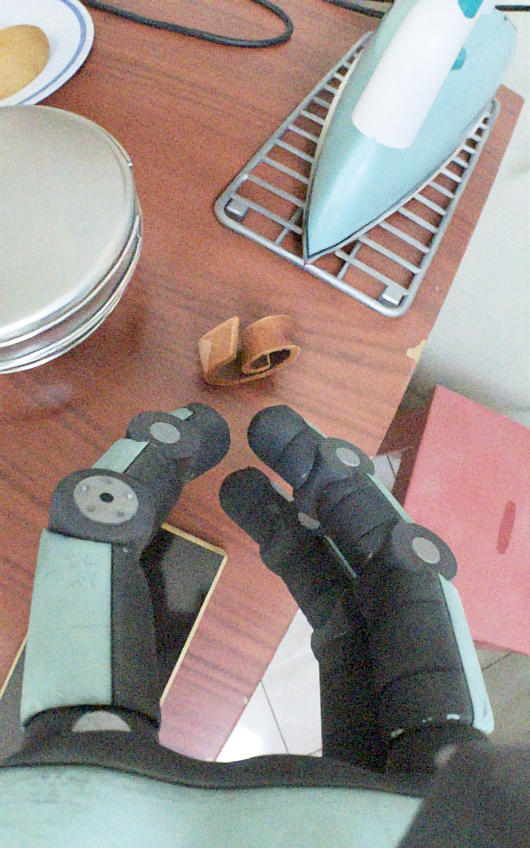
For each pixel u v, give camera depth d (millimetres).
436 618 123
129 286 294
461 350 863
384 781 82
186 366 288
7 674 228
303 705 940
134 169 317
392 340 316
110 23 355
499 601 597
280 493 195
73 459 263
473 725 101
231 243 314
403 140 257
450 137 309
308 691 950
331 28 397
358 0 432
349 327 313
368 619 137
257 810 67
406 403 1092
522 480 646
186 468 166
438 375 963
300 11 398
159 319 292
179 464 161
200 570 251
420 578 134
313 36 389
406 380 311
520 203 556
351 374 304
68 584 108
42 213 219
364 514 154
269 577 265
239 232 306
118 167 233
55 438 264
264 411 182
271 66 367
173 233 309
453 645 117
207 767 78
